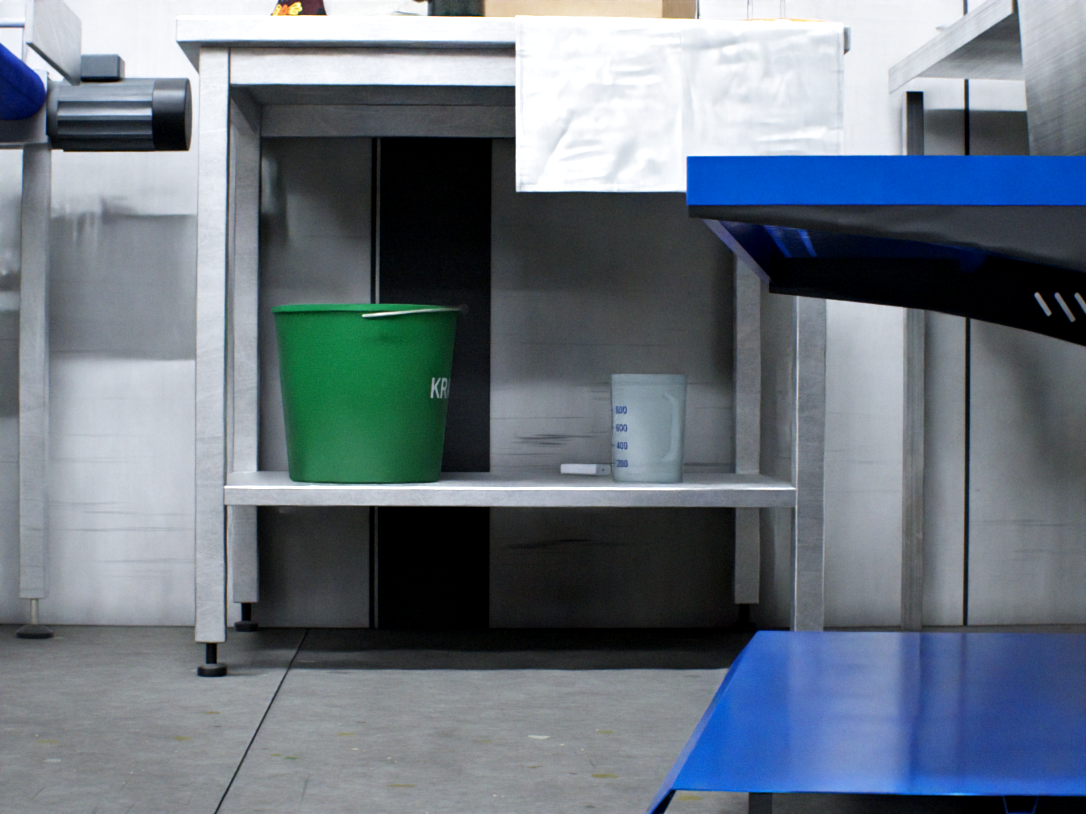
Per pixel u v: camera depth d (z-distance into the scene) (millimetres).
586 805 2008
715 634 3504
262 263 3565
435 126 3513
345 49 2927
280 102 3479
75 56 3256
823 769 1349
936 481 3626
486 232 3582
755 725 1537
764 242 1967
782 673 1834
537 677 2950
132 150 3407
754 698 1679
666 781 1419
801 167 1272
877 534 3621
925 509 3625
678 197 3602
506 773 2181
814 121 2917
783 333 3612
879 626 3622
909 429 3542
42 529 3339
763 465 3610
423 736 2420
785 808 1990
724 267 3606
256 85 2930
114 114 3346
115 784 2079
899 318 3622
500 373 3586
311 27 2887
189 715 2552
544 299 3590
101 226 3551
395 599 3574
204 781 2108
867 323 3619
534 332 3589
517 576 3588
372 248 3579
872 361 3620
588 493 2939
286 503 2917
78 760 2213
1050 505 3637
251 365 3490
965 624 3633
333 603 3572
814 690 1724
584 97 2901
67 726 2443
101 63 3368
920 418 3543
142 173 3554
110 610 3552
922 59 3331
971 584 3629
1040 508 3636
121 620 3553
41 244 3339
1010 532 3633
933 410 3626
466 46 2923
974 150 3629
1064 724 1526
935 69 3495
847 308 3617
